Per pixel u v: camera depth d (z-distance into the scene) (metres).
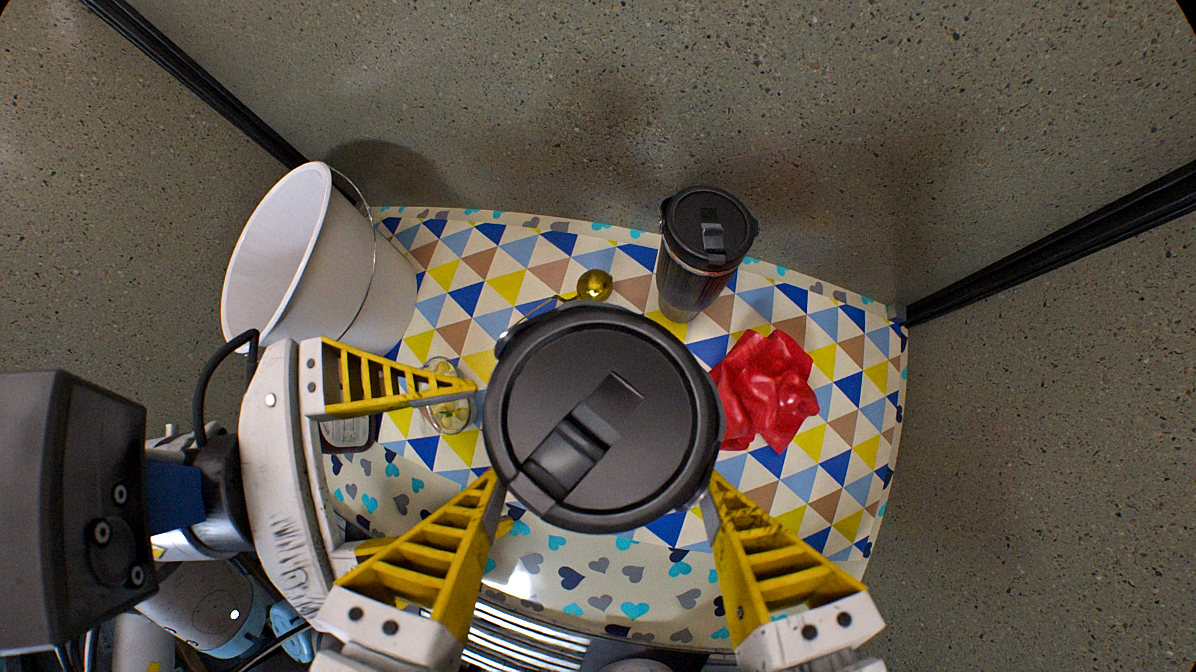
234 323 0.277
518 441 0.105
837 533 0.364
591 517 0.095
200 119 0.183
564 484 0.101
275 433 0.091
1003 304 0.200
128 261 0.147
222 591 0.079
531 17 0.172
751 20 0.135
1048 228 0.115
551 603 0.394
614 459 0.105
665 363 0.118
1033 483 0.122
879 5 0.080
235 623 0.077
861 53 0.118
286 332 0.279
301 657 0.177
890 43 0.099
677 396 0.114
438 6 0.156
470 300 0.503
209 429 0.079
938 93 0.106
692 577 0.383
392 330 0.469
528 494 0.098
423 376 0.133
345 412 0.115
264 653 0.126
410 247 0.543
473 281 0.510
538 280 0.497
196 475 0.059
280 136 0.320
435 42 0.196
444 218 0.547
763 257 0.457
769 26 0.134
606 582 0.395
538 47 0.204
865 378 0.409
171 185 0.180
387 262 0.423
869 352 0.416
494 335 0.486
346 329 0.366
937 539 0.226
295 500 0.086
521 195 0.472
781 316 0.446
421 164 0.416
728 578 0.077
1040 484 0.113
